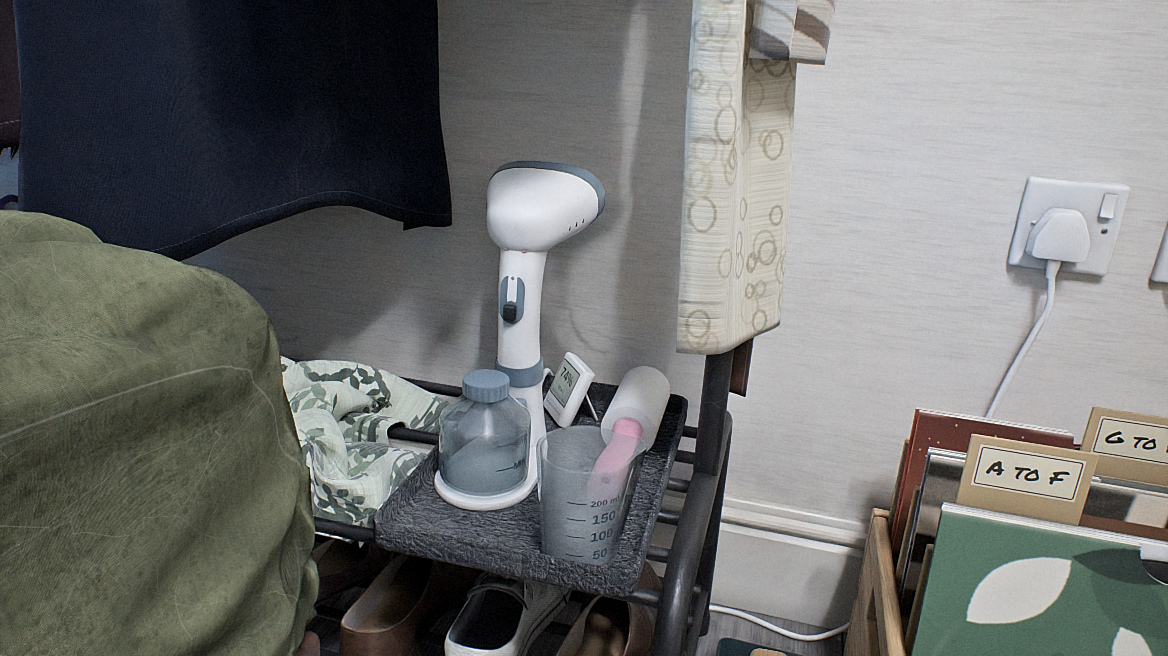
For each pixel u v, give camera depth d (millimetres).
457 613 949
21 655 268
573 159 879
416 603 751
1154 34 706
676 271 888
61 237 373
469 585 859
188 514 340
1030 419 837
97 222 594
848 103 788
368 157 794
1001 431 745
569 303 934
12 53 650
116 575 304
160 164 620
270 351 388
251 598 393
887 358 856
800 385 891
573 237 907
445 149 914
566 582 581
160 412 315
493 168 906
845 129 796
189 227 651
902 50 761
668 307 903
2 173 1094
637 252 893
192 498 342
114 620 303
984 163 773
